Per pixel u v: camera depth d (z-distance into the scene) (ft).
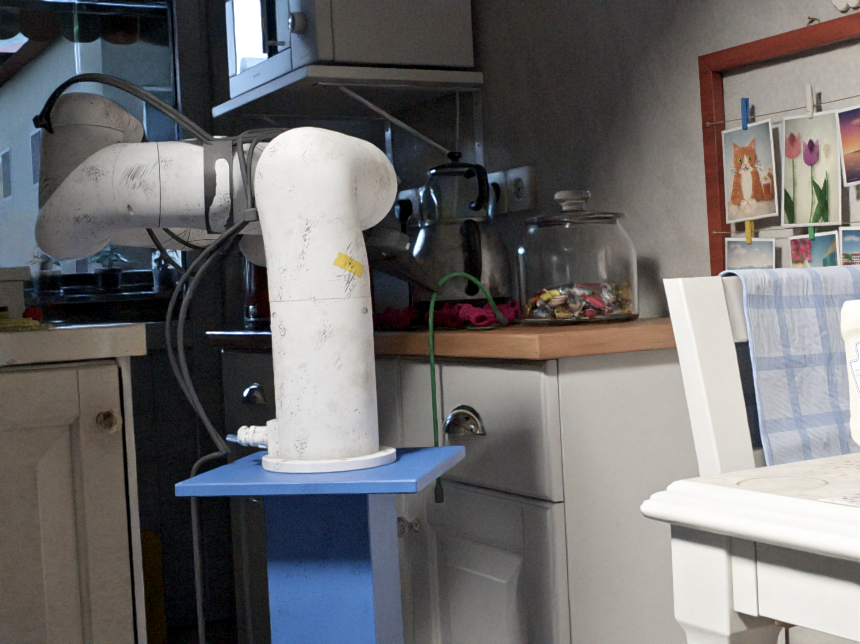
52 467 5.119
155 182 3.934
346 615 3.757
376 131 9.379
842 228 5.398
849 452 4.264
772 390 4.101
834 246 5.467
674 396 5.584
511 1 7.705
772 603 3.217
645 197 6.695
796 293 4.238
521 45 7.638
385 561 3.886
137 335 5.190
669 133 6.497
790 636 5.938
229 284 11.939
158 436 11.731
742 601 3.315
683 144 6.407
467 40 7.929
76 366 5.159
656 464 5.533
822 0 5.547
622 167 6.852
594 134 7.053
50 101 4.140
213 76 11.894
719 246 6.117
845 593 3.000
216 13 11.893
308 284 3.758
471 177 7.071
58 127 4.261
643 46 6.638
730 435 3.917
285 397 3.813
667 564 5.560
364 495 3.733
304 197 3.732
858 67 5.394
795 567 3.140
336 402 3.771
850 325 3.244
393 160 9.165
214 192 3.882
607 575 5.403
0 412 5.006
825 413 4.238
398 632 4.000
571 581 5.313
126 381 5.250
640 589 5.487
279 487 3.584
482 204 6.961
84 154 4.259
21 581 5.041
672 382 5.579
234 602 12.061
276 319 3.827
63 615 5.136
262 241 5.302
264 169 3.773
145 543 10.736
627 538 5.455
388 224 9.295
